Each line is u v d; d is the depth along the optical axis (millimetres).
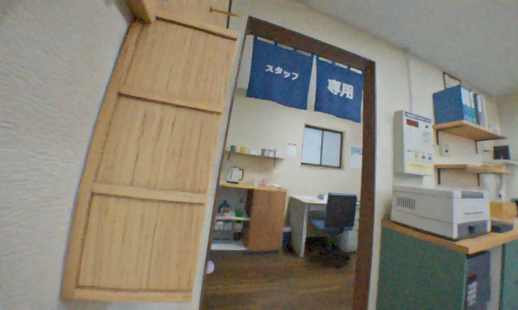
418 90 1598
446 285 767
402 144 1314
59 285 86
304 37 1272
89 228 99
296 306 1455
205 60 141
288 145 3222
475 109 1498
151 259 108
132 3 112
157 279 106
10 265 59
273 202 2519
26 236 66
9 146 57
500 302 814
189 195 119
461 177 1627
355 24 1436
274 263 2172
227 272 1855
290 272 2002
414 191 1056
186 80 134
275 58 1223
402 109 1366
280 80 1210
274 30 1236
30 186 67
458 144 1690
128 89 117
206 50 142
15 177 60
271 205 2503
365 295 1106
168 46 133
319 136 3597
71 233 93
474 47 1450
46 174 76
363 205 1300
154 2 125
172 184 119
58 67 74
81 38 84
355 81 1430
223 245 2320
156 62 128
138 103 120
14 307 60
